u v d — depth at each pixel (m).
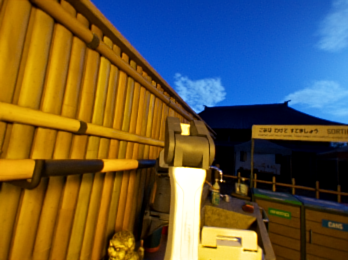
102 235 0.593
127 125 0.681
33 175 0.252
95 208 0.559
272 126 2.276
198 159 0.292
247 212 1.349
